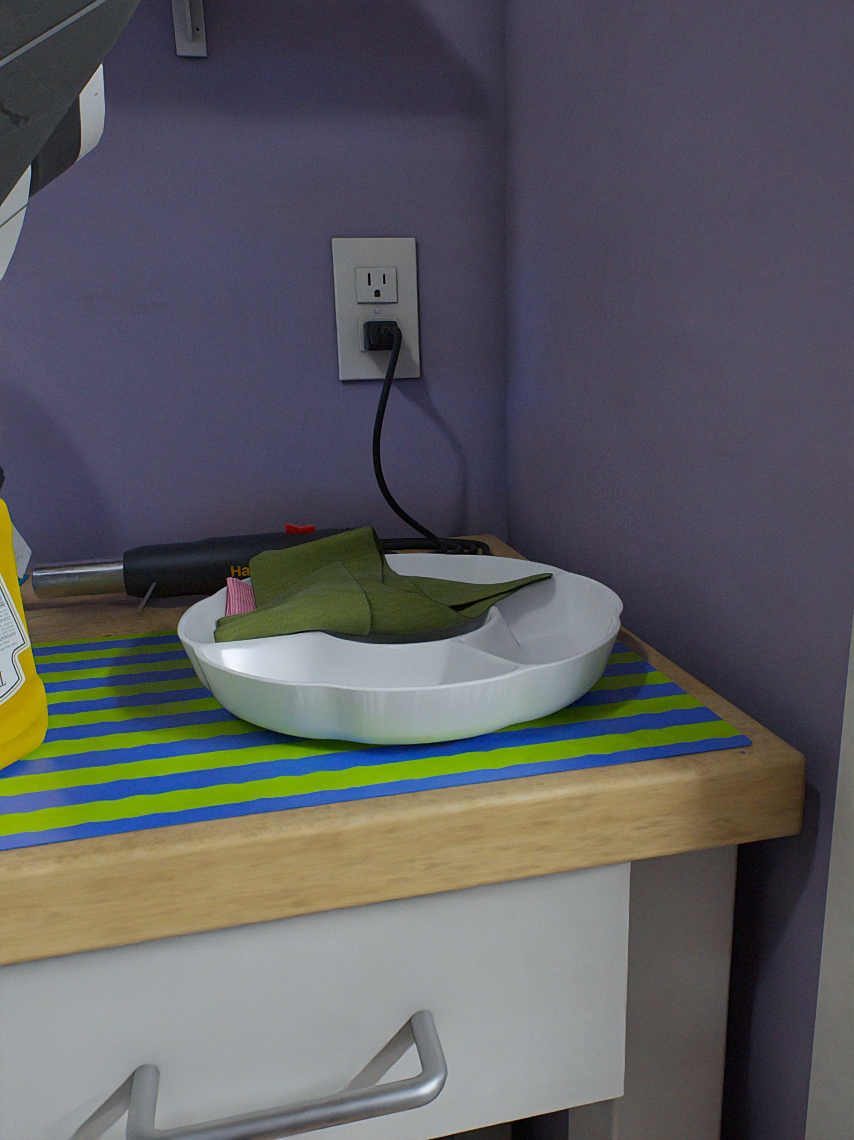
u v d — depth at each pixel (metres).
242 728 0.393
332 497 0.750
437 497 0.771
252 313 0.700
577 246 0.581
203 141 0.663
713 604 0.446
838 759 0.359
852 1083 0.347
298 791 0.335
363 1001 0.349
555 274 0.624
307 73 0.667
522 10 0.647
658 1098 0.420
